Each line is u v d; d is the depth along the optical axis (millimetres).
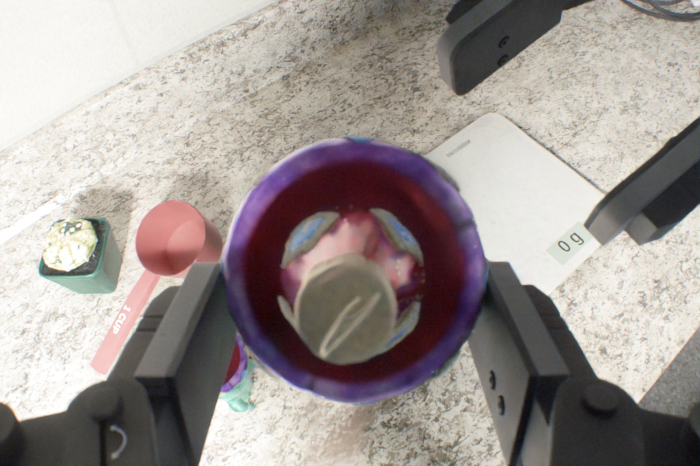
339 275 56
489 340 97
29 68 497
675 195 99
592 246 549
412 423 474
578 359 84
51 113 551
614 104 684
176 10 571
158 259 546
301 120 676
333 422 476
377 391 97
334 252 68
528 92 696
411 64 729
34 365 506
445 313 98
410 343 100
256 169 634
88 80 556
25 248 580
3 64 475
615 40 756
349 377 99
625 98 690
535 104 684
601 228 107
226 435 471
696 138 97
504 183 594
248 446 466
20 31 465
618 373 493
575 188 589
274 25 658
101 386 71
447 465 454
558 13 131
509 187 591
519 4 117
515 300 93
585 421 66
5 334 523
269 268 101
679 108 681
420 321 100
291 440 468
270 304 100
